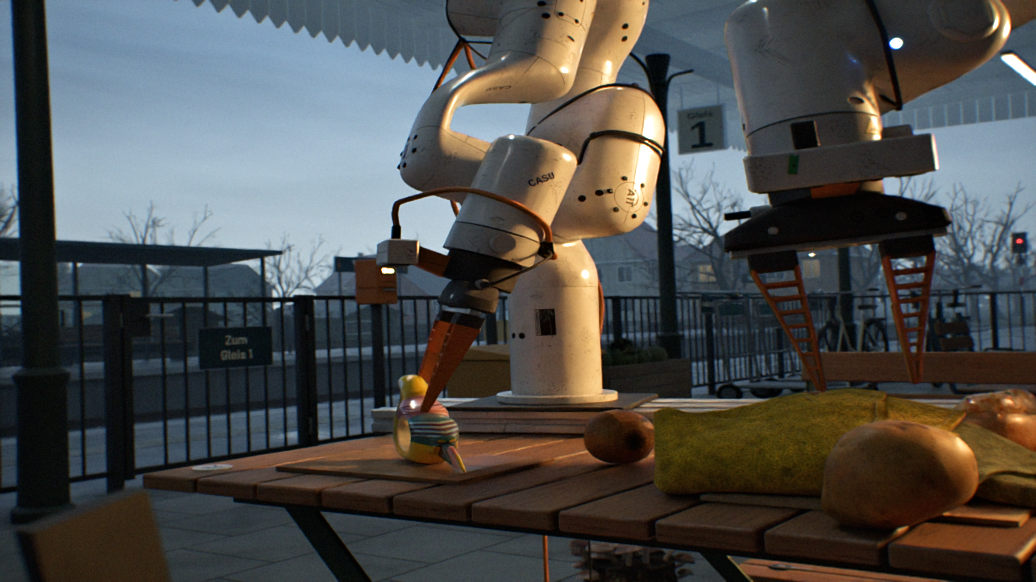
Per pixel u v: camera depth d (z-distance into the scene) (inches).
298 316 204.61
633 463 33.86
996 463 25.69
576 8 40.40
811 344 24.25
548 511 26.12
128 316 174.76
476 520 27.25
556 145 34.60
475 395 228.37
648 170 43.09
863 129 23.83
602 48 45.75
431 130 36.56
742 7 25.07
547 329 43.89
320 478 32.28
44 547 6.89
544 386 43.89
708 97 410.63
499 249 33.40
